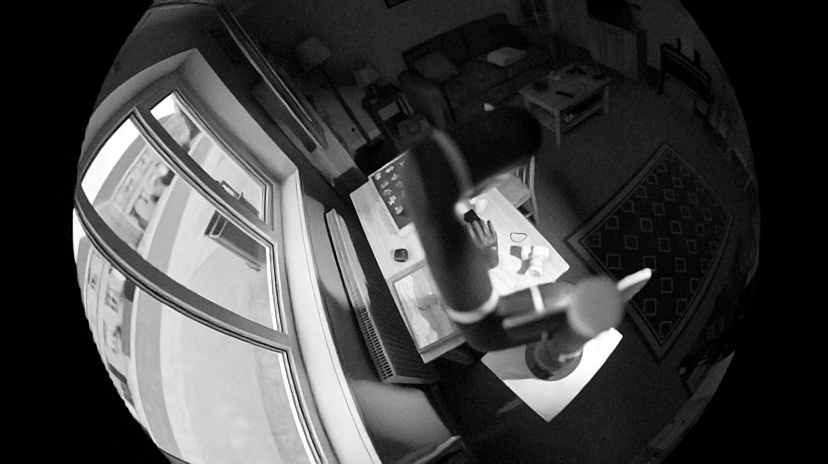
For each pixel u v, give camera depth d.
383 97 2.656
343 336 0.983
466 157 0.339
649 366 0.947
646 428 0.678
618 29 1.784
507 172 0.375
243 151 1.401
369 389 0.867
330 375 0.819
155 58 0.438
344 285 1.327
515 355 0.782
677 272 1.130
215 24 1.203
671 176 1.462
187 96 0.949
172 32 0.554
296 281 1.136
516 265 0.991
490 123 0.341
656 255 1.282
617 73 2.356
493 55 2.481
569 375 0.663
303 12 1.907
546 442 1.001
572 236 1.661
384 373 0.954
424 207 0.361
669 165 1.512
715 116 1.166
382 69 2.749
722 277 0.822
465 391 1.397
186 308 0.529
